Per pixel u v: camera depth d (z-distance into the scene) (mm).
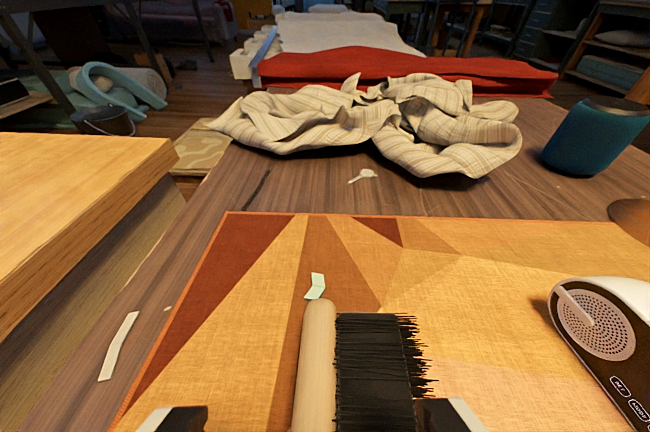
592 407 176
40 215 276
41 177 327
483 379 186
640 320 159
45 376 265
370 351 156
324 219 308
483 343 204
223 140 994
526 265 262
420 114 440
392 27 2007
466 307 226
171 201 444
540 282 247
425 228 299
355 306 224
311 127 438
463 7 3184
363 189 359
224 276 246
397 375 146
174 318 216
